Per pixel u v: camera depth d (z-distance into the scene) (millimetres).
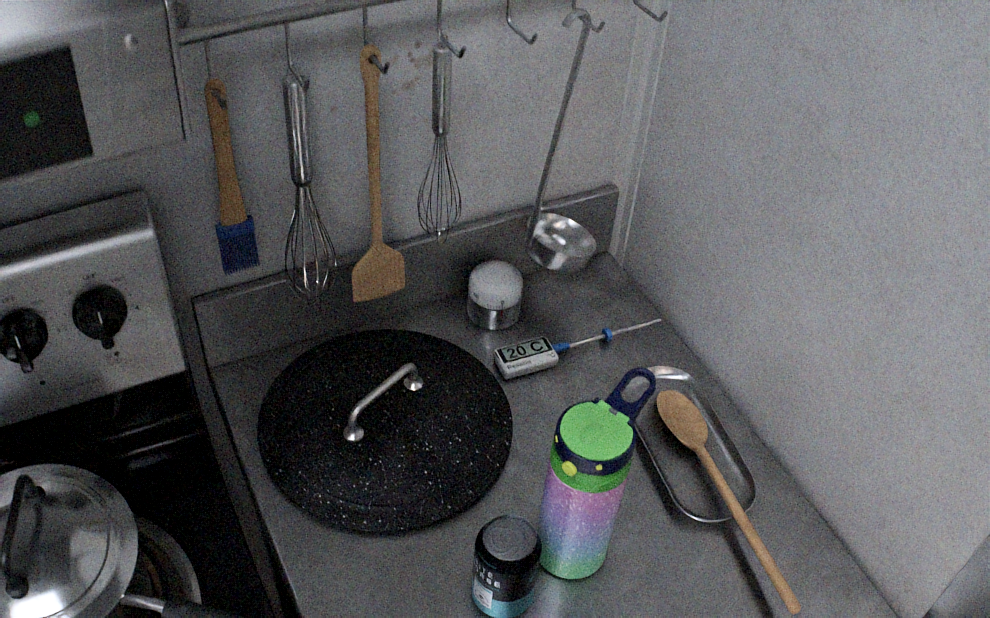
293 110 833
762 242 982
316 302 1075
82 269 825
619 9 1011
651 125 1112
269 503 949
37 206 850
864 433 909
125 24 329
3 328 799
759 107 924
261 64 866
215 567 892
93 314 813
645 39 1052
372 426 984
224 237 887
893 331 836
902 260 802
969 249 727
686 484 993
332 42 885
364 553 916
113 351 881
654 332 1149
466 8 926
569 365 1104
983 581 793
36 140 340
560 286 1254
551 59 1017
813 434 987
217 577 884
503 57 987
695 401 1073
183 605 734
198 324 1017
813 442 990
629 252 1243
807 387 976
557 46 1008
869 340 869
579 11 903
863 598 903
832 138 841
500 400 1047
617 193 1180
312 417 995
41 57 320
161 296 876
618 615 884
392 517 933
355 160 991
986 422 754
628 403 819
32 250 802
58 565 732
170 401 961
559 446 795
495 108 1029
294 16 791
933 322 786
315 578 893
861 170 819
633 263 1242
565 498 821
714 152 1015
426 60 947
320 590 884
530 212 1136
